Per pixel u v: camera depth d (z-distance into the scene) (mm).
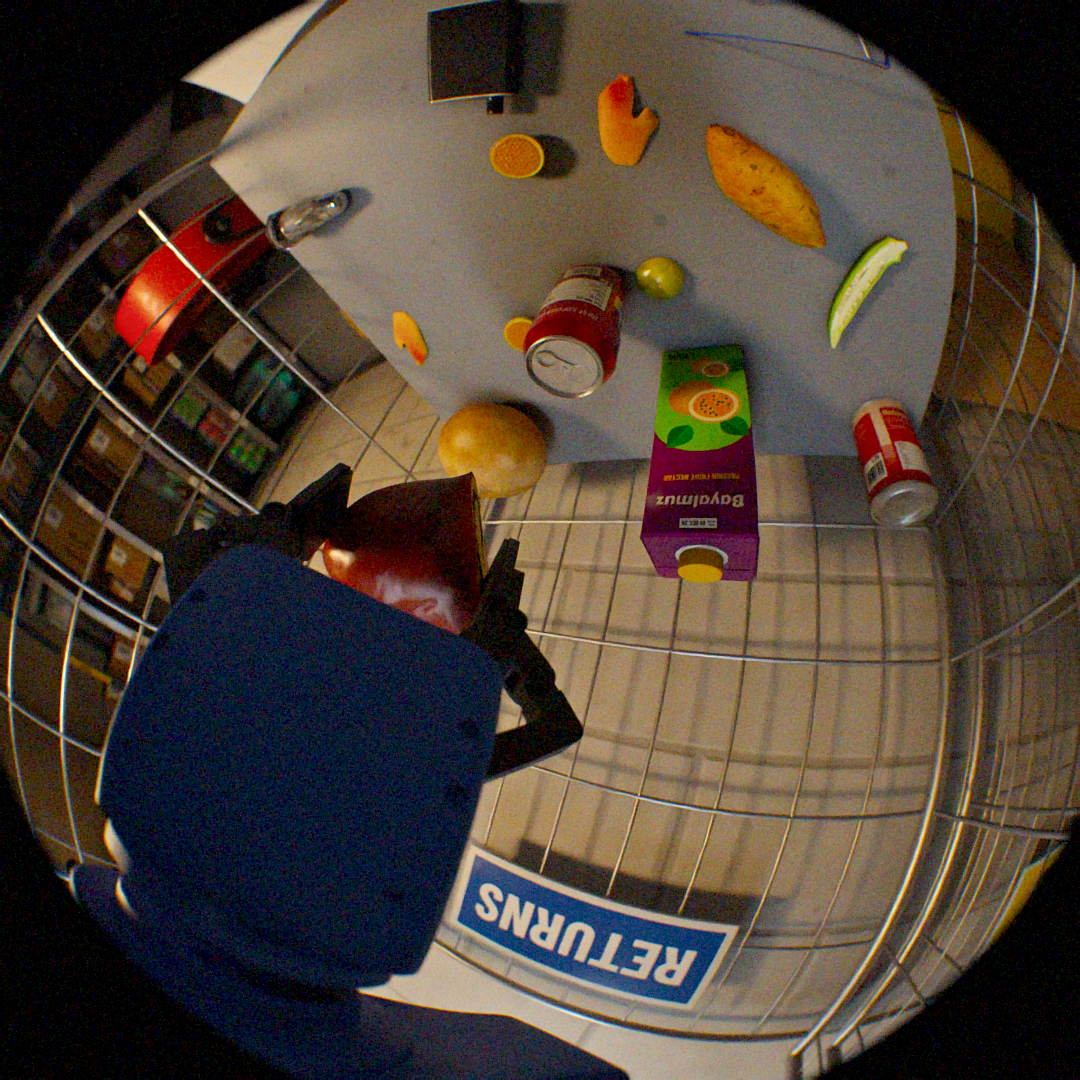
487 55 73
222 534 96
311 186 178
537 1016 183
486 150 164
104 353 549
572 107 123
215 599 69
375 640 89
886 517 264
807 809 240
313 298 1172
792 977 110
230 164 115
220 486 252
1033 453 195
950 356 274
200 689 51
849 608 313
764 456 443
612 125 131
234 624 68
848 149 78
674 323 284
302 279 1070
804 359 264
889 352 210
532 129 145
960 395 270
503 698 445
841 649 299
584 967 198
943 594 226
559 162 170
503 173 174
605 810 329
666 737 344
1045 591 147
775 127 93
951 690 183
